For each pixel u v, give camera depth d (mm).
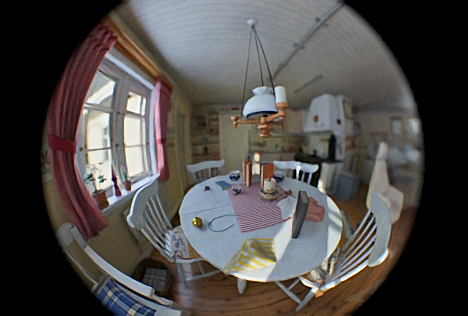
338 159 1717
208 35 636
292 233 370
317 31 335
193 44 736
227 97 2550
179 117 2391
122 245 419
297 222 351
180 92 1884
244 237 417
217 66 1257
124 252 402
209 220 544
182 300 327
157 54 711
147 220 827
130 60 446
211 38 688
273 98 518
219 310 292
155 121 1099
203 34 610
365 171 1713
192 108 2965
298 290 366
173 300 301
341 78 898
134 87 702
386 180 457
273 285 491
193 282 535
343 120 1538
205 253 326
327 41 398
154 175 1172
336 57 552
